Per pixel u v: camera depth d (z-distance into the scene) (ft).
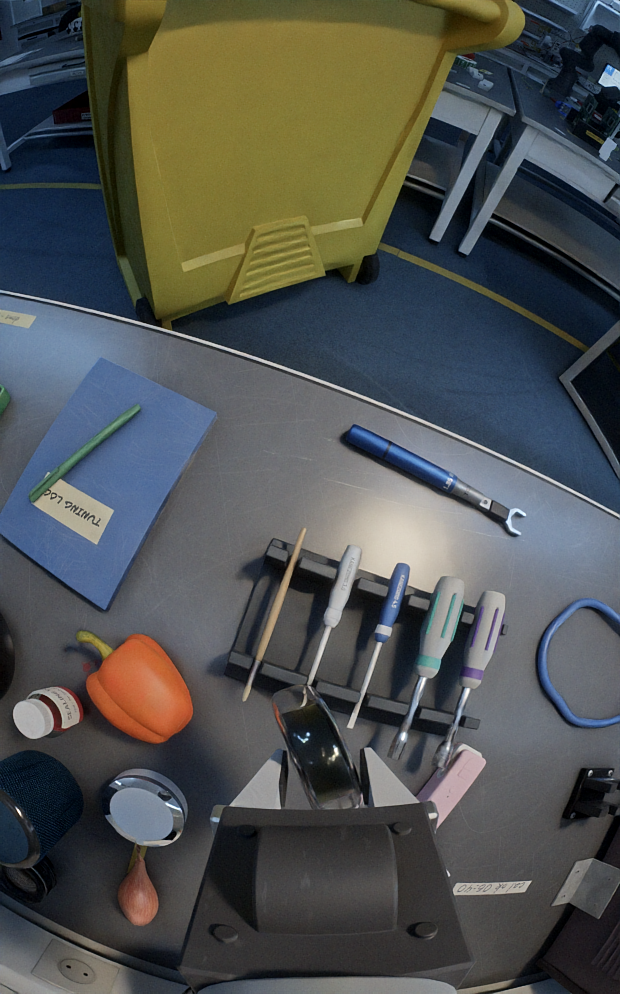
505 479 1.553
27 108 6.470
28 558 1.226
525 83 3.995
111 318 1.522
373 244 4.386
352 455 1.486
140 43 1.161
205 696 1.205
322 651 1.186
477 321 5.392
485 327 5.385
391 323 5.132
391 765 1.214
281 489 1.419
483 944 0.964
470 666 1.188
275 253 3.840
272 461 1.440
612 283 5.577
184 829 1.054
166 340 1.513
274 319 4.903
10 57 2.972
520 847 1.145
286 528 1.386
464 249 5.602
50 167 5.486
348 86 2.204
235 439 1.443
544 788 1.232
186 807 1.063
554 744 1.290
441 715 1.139
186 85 1.739
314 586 1.329
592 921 0.829
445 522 1.469
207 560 1.323
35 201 5.153
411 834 0.364
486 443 4.849
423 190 5.469
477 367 5.149
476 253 5.870
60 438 1.314
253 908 0.235
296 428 1.484
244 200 3.093
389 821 0.393
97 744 1.097
